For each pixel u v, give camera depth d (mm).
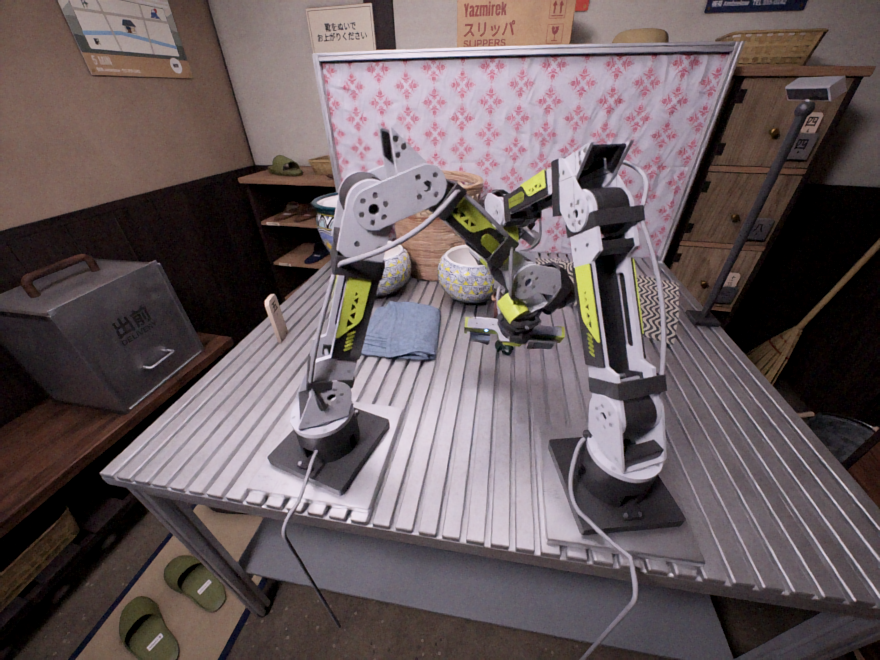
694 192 1140
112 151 1202
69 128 1079
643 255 1214
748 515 478
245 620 948
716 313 1427
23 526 980
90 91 1118
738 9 1117
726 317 1355
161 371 1141
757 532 460
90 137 1135
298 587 1016
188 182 1488
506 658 880
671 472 529
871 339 1314
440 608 787
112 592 1004
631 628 751
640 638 736
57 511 983
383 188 351
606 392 429
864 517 473
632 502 462
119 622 930
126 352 1024
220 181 1645
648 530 448
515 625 759
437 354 780
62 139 1066
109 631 925
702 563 415
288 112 1647
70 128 1081
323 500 487
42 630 928
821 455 548
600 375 438
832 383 1455
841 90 562
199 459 558
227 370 742
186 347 1227
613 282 457
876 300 1312
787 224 1424
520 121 1047
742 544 443
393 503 495
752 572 422
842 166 1279
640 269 1158
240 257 1824
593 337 434
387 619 951
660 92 951
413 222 979
